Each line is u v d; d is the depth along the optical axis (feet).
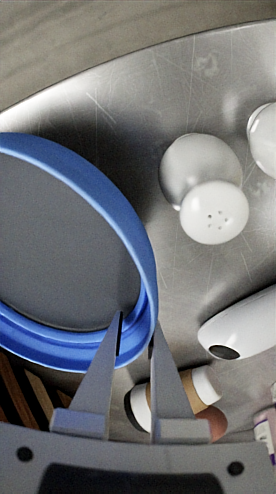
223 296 0.879
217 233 0.448
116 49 2.803
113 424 1.467
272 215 0.720
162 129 0.613
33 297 0.723
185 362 1.080
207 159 0.486
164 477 0.235
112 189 0.476
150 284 0.466
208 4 2.464
